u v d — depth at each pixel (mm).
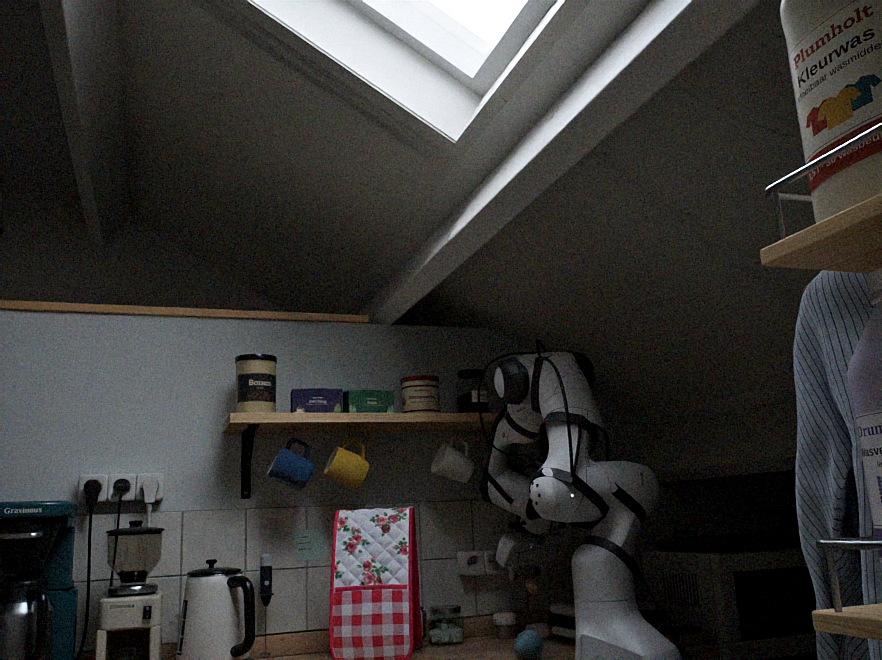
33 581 1595
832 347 828
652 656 1343
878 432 561
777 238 1472
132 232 3049
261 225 2549
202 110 2082
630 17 1215
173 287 3051
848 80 586
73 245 2966
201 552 1966
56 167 2785
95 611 1861
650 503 1502
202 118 2120
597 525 1524
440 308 2449
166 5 1752
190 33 1801
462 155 1712
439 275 1855
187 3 1709
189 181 2518
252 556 2003
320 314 2208
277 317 2166
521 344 2396
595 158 1519
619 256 1760
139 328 2052
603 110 1152
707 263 1634
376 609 1717
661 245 1655
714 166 1391
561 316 2126
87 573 1836
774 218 1431
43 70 2205
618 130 1426
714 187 1435
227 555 1984
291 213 2366
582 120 1190
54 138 2582
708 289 1710
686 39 982
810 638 1931
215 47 1802
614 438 2436
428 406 2093
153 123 2284
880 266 647
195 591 1740
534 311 2174
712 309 1767
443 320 2517
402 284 2033
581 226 1731
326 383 2180
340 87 1709
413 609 1911
